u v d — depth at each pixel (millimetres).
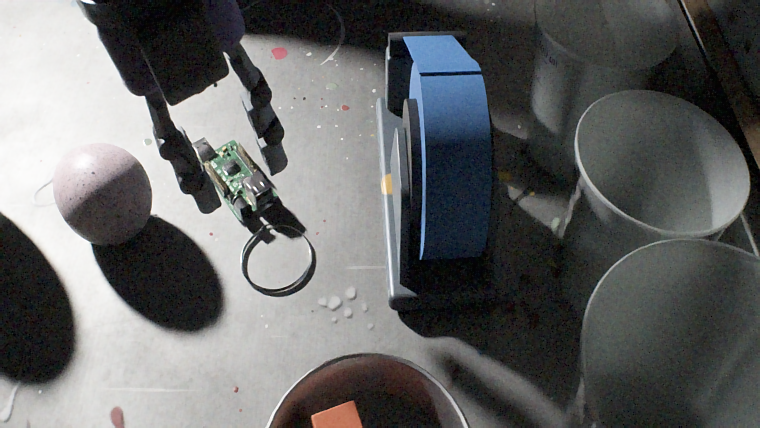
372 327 426
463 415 358
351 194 490
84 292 440
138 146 519
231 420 389
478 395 399
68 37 600
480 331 424
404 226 399
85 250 460
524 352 415
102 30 291
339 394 392
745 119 367
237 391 399
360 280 447
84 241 464
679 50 469
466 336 422
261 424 387
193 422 388
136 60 303
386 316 431
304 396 375
